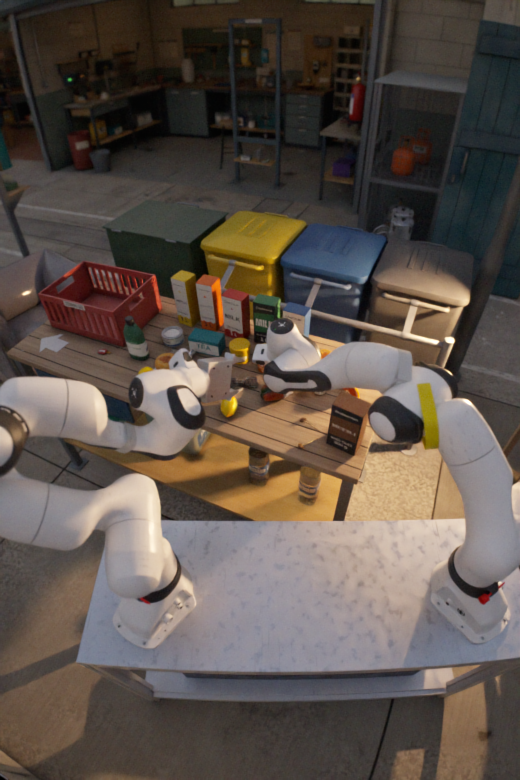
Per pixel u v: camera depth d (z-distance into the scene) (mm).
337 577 1066
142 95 6590
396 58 3775
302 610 1007
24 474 2205
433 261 2048
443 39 3500
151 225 2465
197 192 5247
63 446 2130
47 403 692
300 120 6433
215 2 6246
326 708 1458
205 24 6487
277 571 1078
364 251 2127
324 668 910
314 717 1436
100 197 5197
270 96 6948
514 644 928
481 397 2634
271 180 5568
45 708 1418
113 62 5988
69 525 682
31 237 4381
